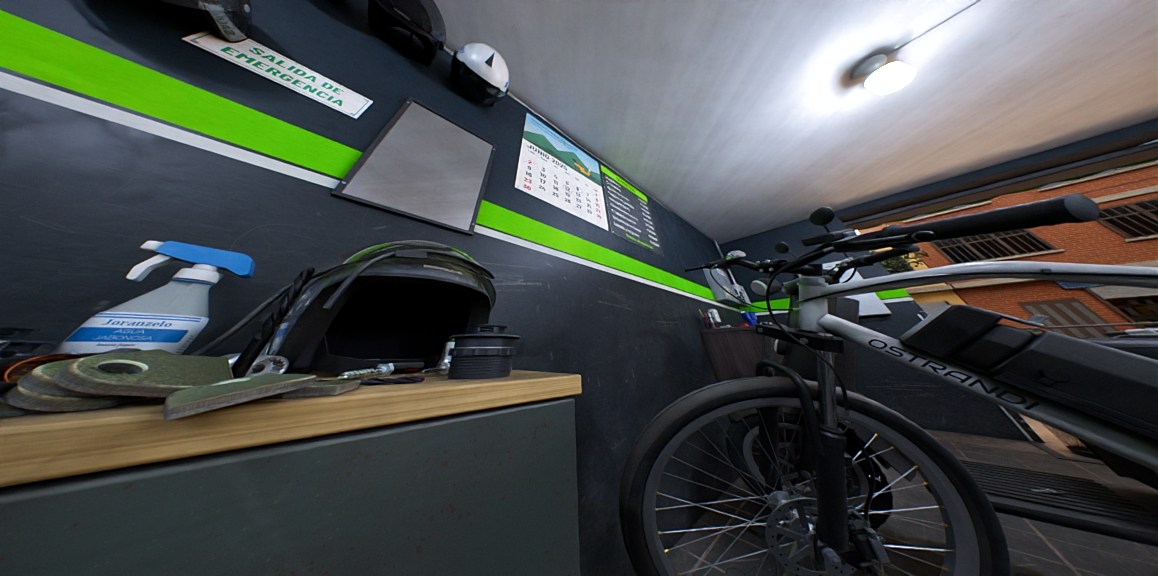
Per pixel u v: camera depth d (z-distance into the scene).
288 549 0.101
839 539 0.365
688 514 0.788
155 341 0.268
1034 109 1.437
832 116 1.461
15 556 0.072
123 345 0.255
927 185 2.083
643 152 1.703
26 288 0.286
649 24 1.038
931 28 1.065
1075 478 0.592
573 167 1.396
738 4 0.982
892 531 0.742
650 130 1.535
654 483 0.451
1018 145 1.693
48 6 0.394
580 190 1.323
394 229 0.590
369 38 0.820
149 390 0.108
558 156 1.335
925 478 0.439
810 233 2.543
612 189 1.636
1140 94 1.360
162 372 0.116
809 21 1.036
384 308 0.407
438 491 0.137
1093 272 0.299
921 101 1.380
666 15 1.011
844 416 0.454
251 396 0.103
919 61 1.187
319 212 0.506
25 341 0.214
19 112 0.334
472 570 0.132
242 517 0.097
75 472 0.081
